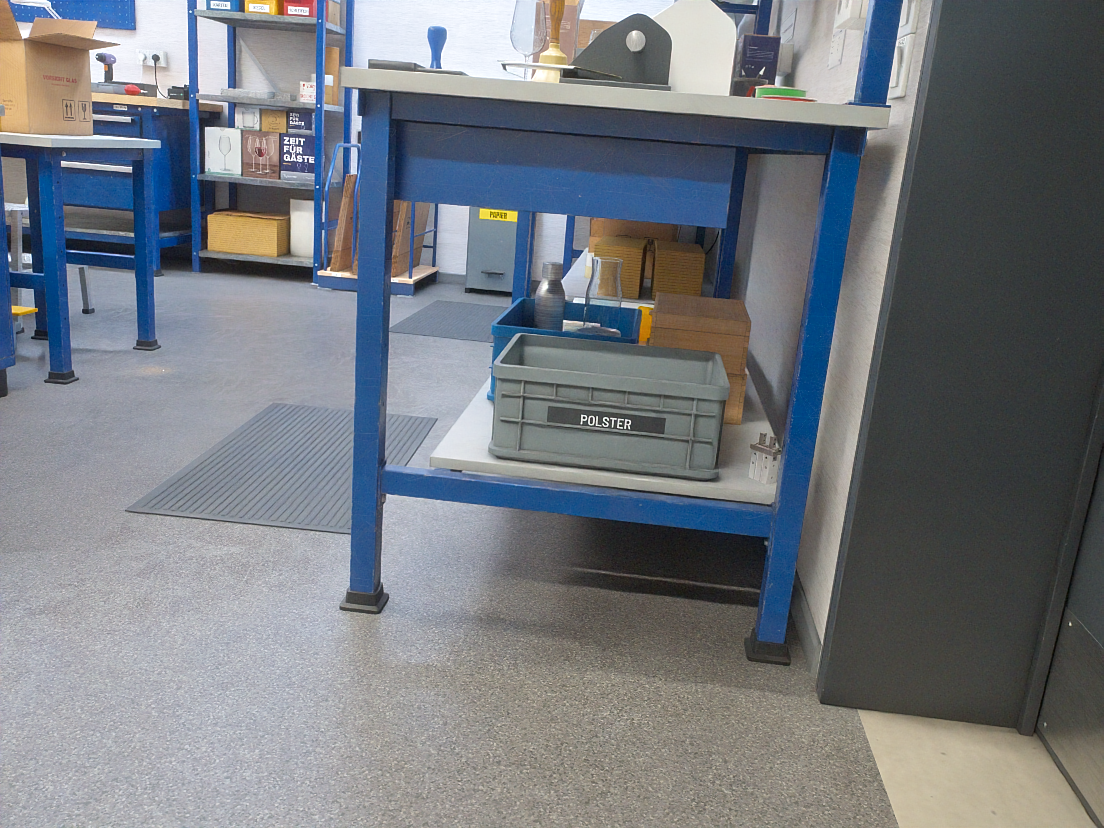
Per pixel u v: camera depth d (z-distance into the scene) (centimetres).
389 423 278.7
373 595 169.4
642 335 269.0
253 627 161.6
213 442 251.6
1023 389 136.4
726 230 327.8
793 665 163.5
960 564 144.0
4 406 267.2
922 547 143.9
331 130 542.0
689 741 139.9
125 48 542.8
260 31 532.4
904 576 145.4
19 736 129.1
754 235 325.0
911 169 130.9
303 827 116.6
